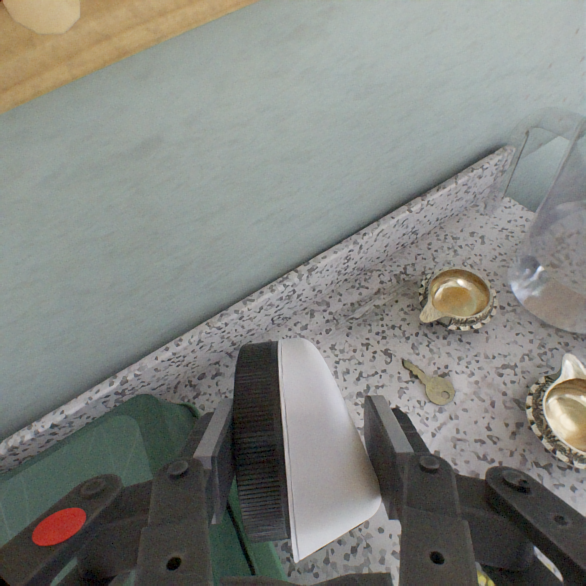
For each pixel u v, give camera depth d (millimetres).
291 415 111
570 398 242
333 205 271
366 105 217
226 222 226
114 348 255
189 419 229
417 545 56
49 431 259
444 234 353
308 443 106
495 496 74
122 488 79
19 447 254
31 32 104
